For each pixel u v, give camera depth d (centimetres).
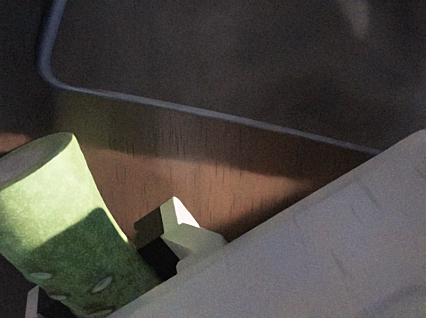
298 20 13.8
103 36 13.1
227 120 15.9
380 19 14.2
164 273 17.5
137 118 16.3
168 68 14.2
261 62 14.6
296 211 12.8
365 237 11.3
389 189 11.8
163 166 17.9
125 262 16.3
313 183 19.8
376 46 14.8
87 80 13.9
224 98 15.2
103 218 15.5
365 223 11.5
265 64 14.7
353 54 14.9
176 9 12.9
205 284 12.7
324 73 15.2
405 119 17.0
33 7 13.0
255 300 11.7
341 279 10.9
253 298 11.7
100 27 12.9
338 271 11.1
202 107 15.3
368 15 14.0
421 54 15.2
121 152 17.2
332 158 19.1
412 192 11.4
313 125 16.6
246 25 13.7
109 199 18.5
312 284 11.2
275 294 11.5
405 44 14.9
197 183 18.8
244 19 13.5
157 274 17.8
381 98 16.2
